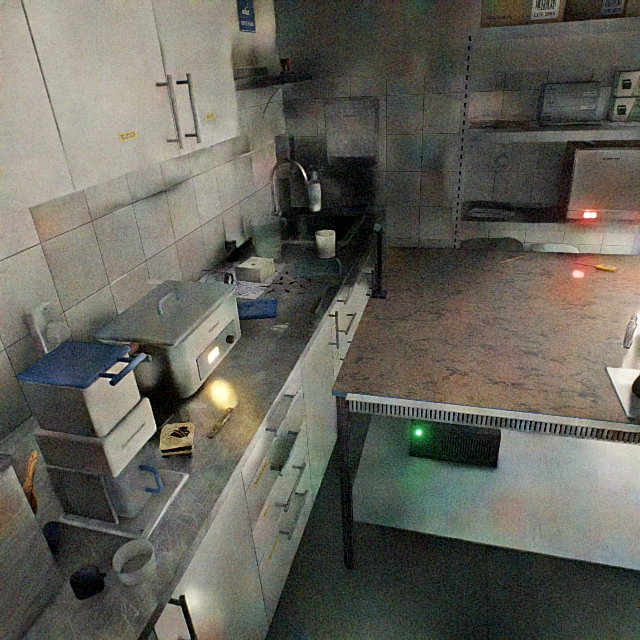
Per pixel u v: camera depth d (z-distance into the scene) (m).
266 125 2.663
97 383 0.839
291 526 1.682
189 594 1.014
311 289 1.943
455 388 1.451
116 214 1.562
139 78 1.122
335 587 1.798
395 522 1.761
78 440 0.870
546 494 1.836
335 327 2.084
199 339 1.337
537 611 1.682
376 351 1.659
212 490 1.041
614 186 2.272
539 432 1.327
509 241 2.685
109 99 1.034
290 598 1.770
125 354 0.903
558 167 2.642
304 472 1.789
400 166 2.855
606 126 2.262
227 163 2.262
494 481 1.905
